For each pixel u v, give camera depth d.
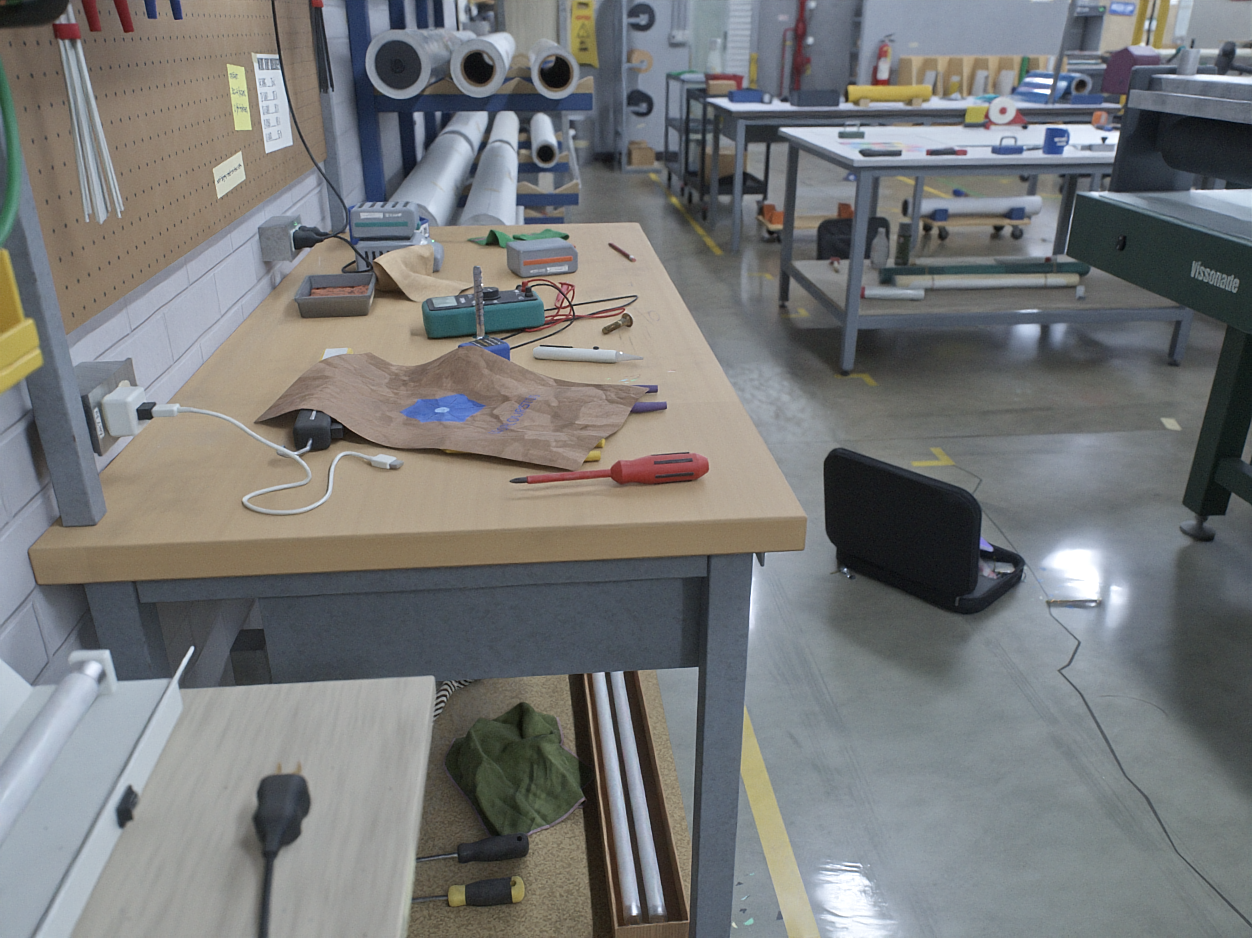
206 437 1.100
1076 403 3.747
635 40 9.900
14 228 0.795
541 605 1.041
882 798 1.840
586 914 1.359
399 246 1.794
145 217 1.101
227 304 1.462
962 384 3.947
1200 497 2.722
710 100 6.478
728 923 1.182
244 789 0.650
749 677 2.181
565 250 1.795
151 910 0.561
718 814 1.111
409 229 1.802
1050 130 3.727
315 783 0.655
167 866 0.591
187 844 0.607
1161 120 2.516
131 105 1.073
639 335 1.457
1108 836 1.753
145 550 0.875
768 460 1.039
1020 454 3.306
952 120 5.957
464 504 0.945
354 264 1.892
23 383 0.873
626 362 1.341
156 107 1.145
